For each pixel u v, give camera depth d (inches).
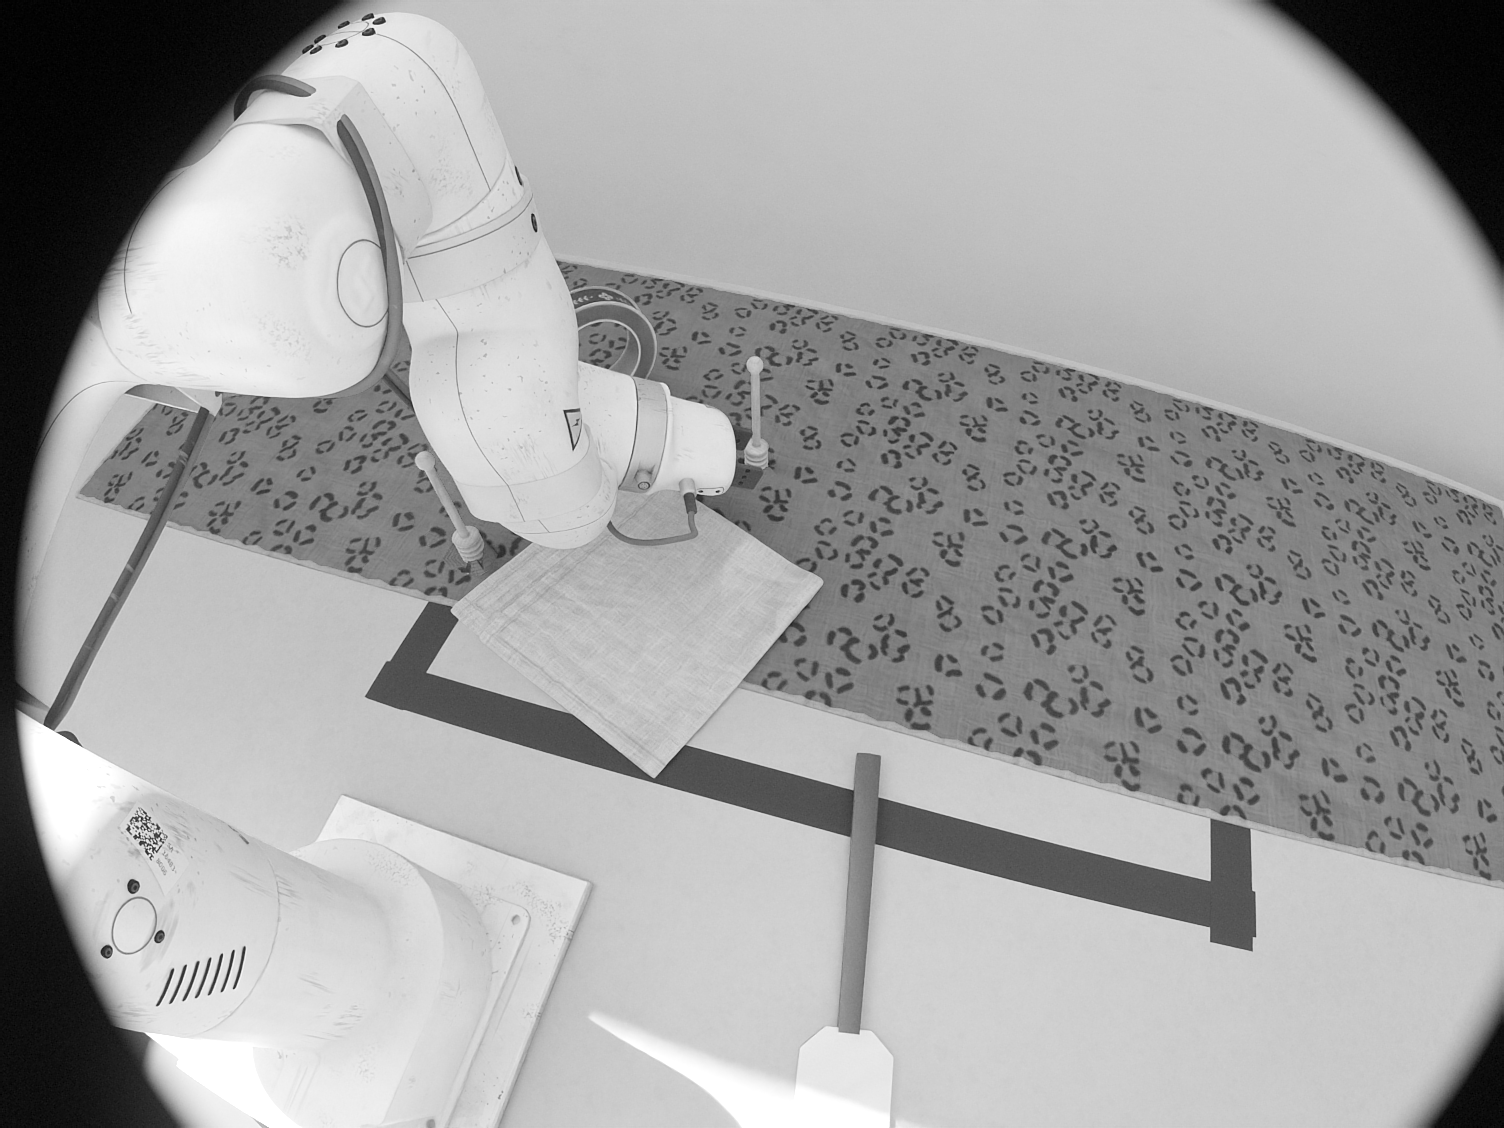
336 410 23.75
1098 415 25.92
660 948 15.49
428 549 20.76
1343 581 22.52
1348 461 25.91
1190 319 27.25
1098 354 29.99
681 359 26.01
